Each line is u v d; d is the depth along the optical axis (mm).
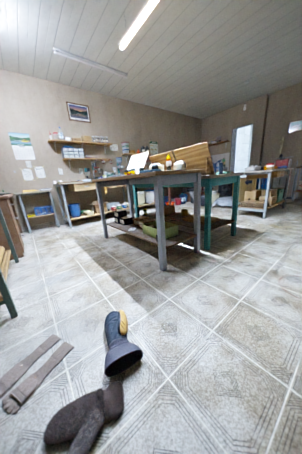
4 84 2689
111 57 2583
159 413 585
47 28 2027
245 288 1175
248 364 712
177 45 2451
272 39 2482
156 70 2981
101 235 2614
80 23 1997
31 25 1973
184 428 546
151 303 1105
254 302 1044
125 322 864
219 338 834
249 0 1887
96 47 2369
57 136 3264
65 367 758
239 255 1644
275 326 874
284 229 2243
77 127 3451
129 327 938
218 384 653
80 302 1168
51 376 727
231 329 877
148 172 1240
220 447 502
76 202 3711
